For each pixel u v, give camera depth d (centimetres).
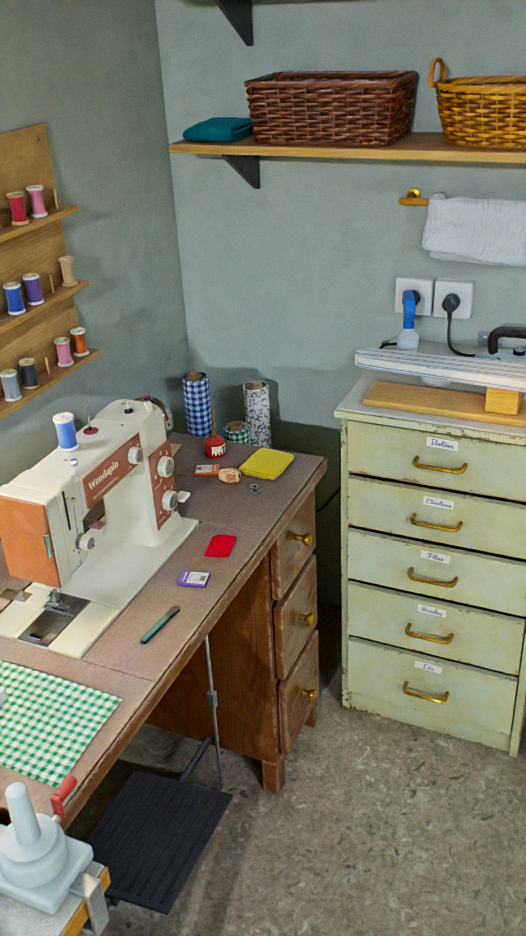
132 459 136.8
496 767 198.8
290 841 184.4
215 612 135.1
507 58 166.7
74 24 165.8
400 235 191.9
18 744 112.0
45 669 124.5
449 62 171.1
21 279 161.9
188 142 181.9
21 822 90.1
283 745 188.4
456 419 165.0
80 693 119.7
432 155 160.7
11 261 158.5
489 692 192.3
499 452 163.1
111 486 134.2
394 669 200.7
